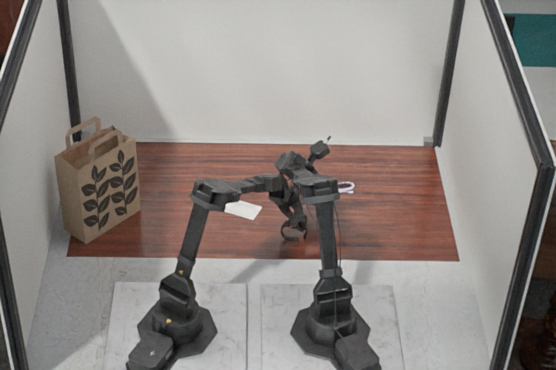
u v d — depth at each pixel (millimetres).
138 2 3204
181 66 3353
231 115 3476
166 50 3314
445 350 2817
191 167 3415
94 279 3004
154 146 3500
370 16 3236
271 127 3508
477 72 2994
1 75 2467
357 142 3541
